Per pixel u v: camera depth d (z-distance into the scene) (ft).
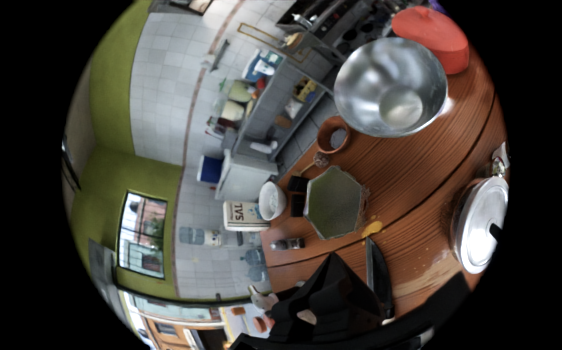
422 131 0.507
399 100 0.624
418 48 0.278
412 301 0.263
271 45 4.198
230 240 6.867
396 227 0.558
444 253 0.258
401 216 0.562
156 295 2.323
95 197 2.116
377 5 2.032
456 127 0.307
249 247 7.205
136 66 2.379
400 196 0.585
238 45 3.916
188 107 5.264
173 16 1.660
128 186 4.461
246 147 7.163
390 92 0.677
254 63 3.966
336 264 0.265
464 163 0.268
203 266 5.022
